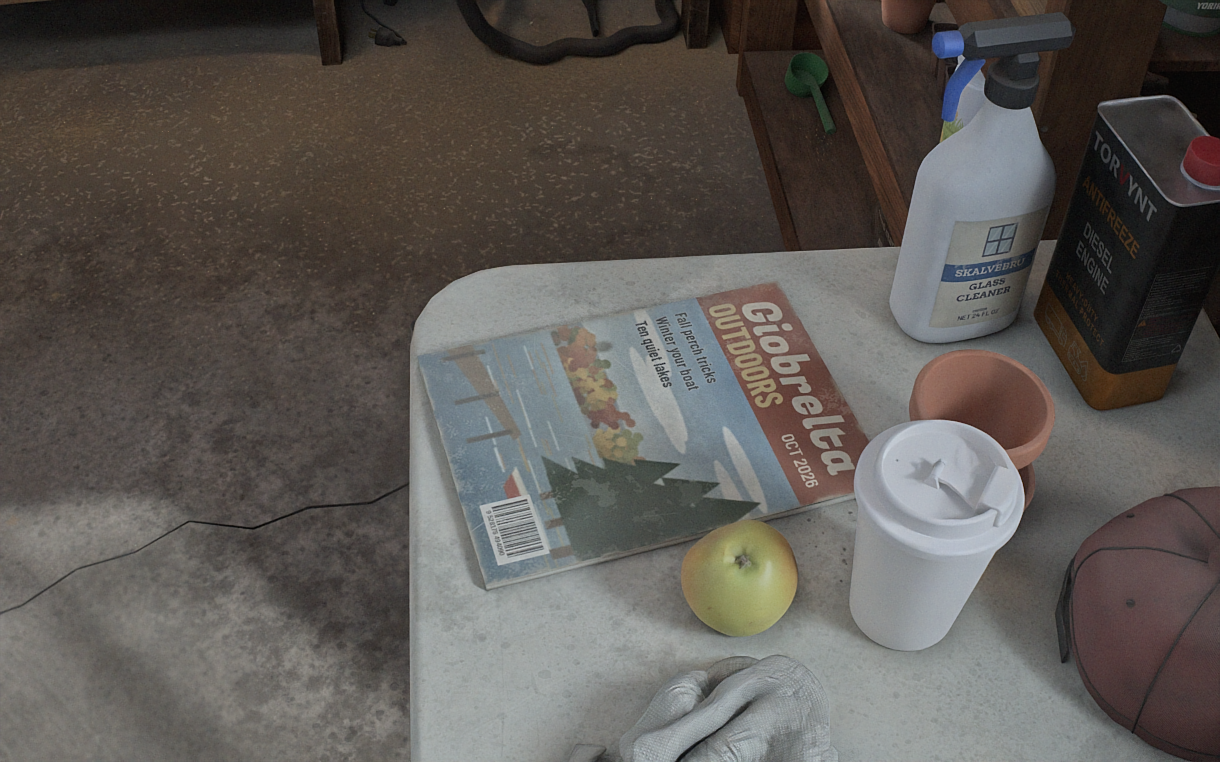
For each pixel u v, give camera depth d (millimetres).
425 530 859
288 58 2502
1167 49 1120
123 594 1683
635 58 2514
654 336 971
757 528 786
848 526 867
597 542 847
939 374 858
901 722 770
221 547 1739
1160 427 929
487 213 2202
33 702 1570
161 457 1839
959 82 836
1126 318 875
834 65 1744
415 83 2449
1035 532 865
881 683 788
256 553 1734
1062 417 934
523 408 922
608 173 2278
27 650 1620
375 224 2179
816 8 1817
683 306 992
